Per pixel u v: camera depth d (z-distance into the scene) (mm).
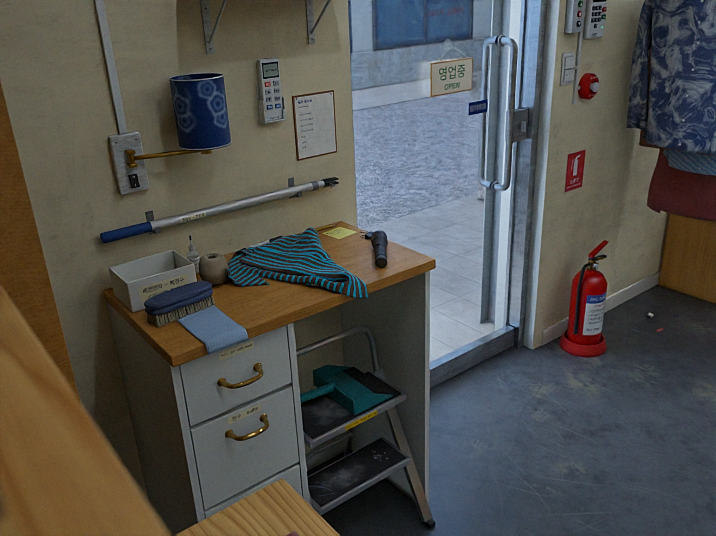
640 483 2127
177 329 1413
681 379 2655
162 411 1487
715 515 1990
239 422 1493
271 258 1724
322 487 1858
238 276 1650
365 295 1563
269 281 1624
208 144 1530
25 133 1413
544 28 2414
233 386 1405
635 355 2835
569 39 2442
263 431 1488
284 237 1825
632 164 2974
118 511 233
